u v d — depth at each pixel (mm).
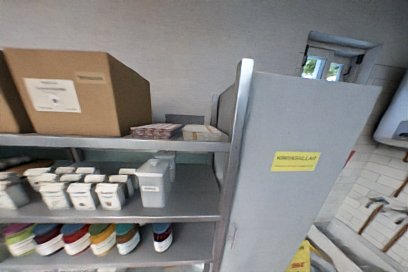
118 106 272
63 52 223
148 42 559
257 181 401
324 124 349
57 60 227
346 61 754
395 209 780
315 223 1073
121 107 283
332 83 309
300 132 351
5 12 476
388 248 784
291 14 563
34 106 253
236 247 523
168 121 529
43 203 373
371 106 342
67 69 233
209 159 758
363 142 857
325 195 456
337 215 1118
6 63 235
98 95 251
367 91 325
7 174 370
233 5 535
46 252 411
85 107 259
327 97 321
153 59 584
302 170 401
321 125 349
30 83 238
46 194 329
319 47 676
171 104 664
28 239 414
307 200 456
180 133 396
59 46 533
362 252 857
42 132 274
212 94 663
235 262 566
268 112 323
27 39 513
